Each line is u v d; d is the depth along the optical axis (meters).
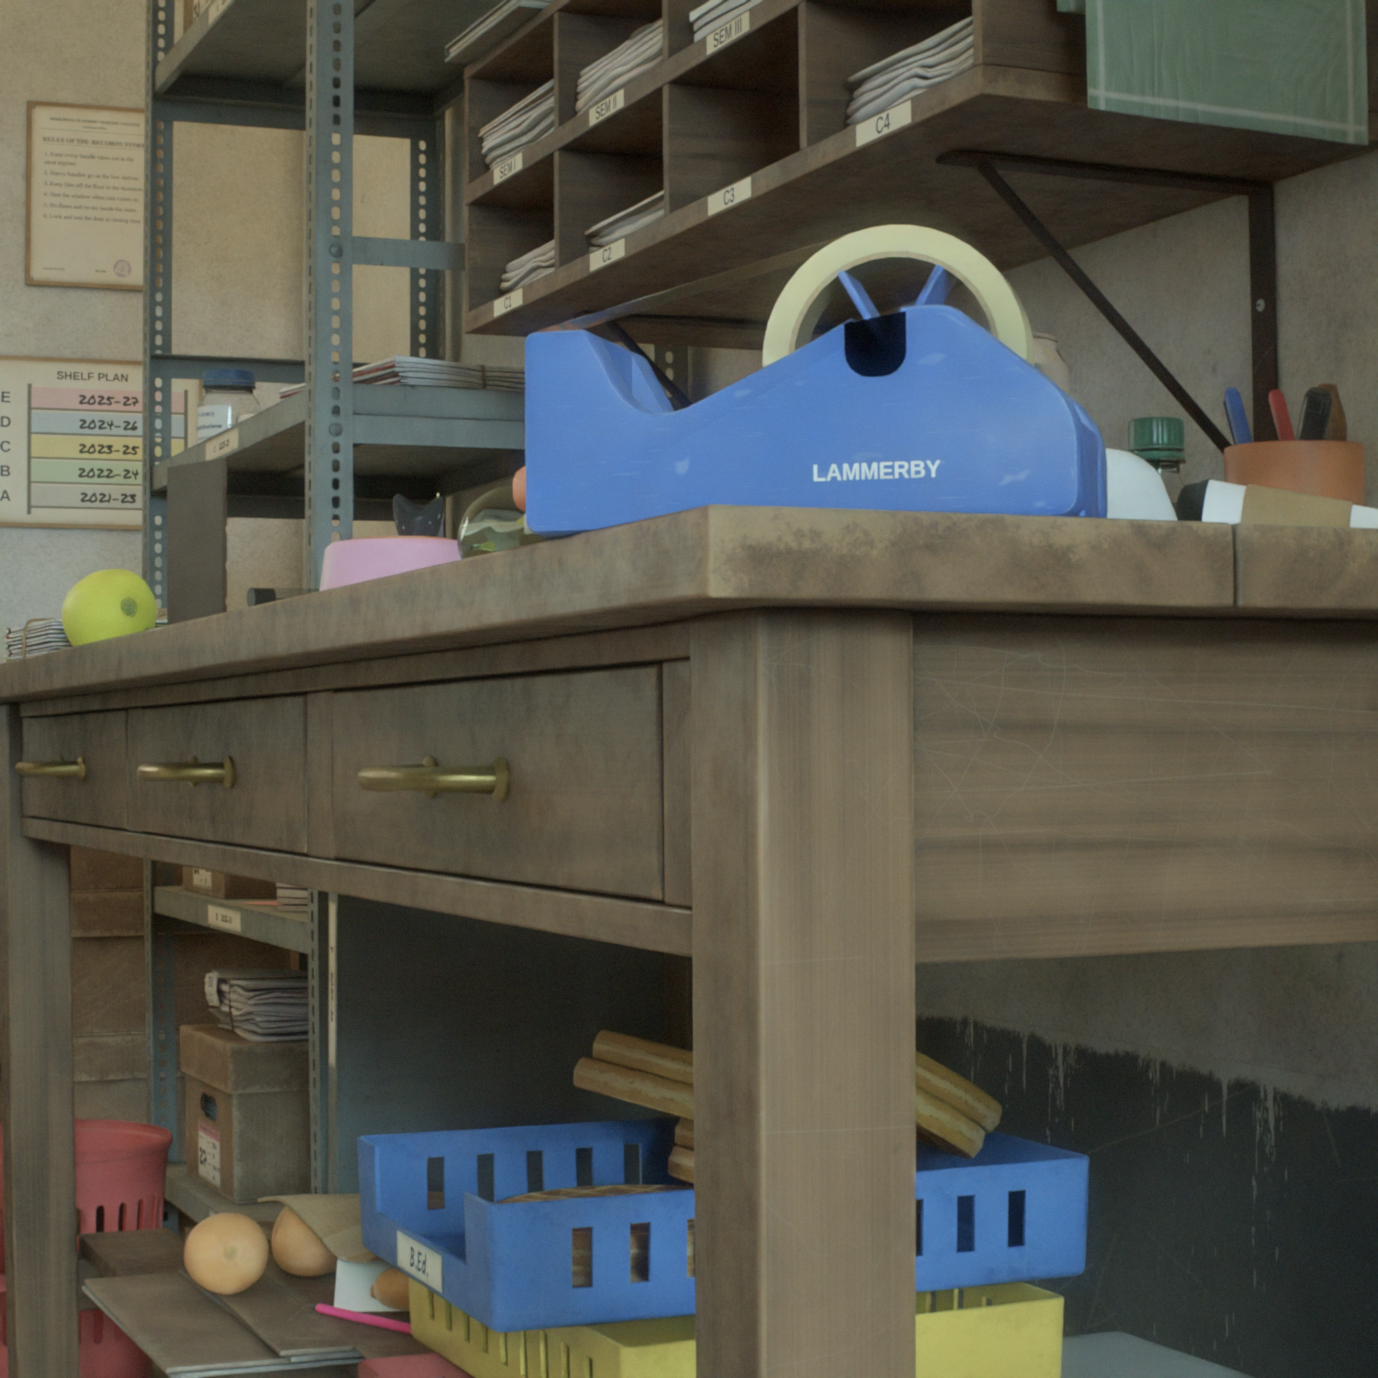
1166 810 0.960
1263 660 0.978
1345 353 1.837
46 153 4.292
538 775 1.108
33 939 2.408
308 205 2.737
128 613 2.131
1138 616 0.958
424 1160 1.665
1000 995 2.290
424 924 2.676
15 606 4.268
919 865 0.919
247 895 3.205
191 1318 2.053
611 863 1.031
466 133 2.602
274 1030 3.235
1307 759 0.986
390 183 3.986
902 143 1.788
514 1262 1.403
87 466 4.313
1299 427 1.499
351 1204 2.157
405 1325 1.967
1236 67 1.652
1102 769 0.950
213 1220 2.103
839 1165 0.885
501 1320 1.402
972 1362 1.455
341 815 1.390
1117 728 0.952
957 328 0.896
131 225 4.347
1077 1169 1.537
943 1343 1.447
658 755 0.988
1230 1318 1.964
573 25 2.367
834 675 0.887
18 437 4.269
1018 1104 2.260
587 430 0.934
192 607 1.770
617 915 1.025
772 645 0.878
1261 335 1.923
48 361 4.290
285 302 4.456
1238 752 0.973
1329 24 1.686
